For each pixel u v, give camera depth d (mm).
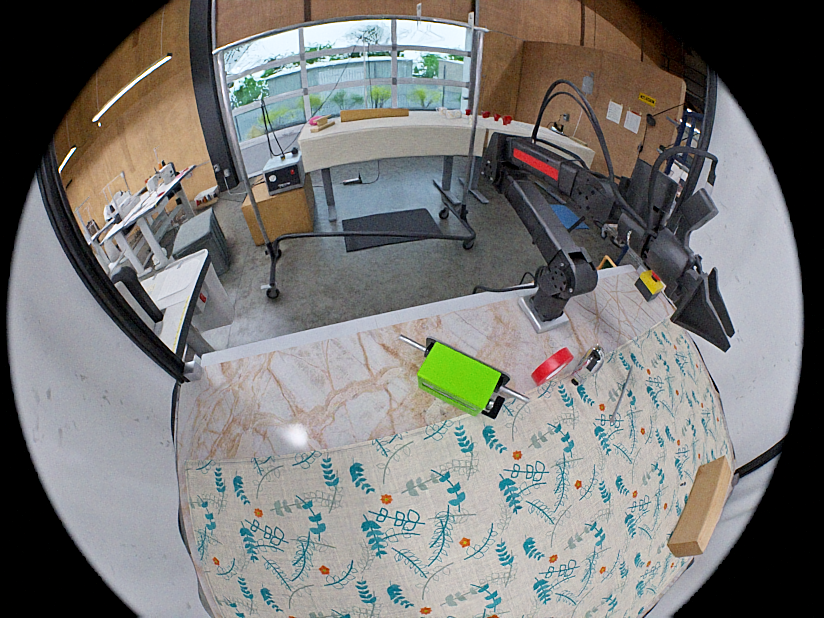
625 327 452
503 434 340
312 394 378
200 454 296
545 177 329
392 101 2950
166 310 657
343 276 1808
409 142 1731
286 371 400
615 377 381
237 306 1654
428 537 255
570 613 128
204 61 1258
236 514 248
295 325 1557
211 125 2171
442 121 1763
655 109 1015
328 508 276
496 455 322
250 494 273
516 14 1581
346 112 1730
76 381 110
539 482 290
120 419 184
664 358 396
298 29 1550
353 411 364
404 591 202
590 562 187
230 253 2045
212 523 228
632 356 406
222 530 226
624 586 123
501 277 1815
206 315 1111
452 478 305
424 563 230
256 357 413
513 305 484
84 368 134
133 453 183
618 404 341
